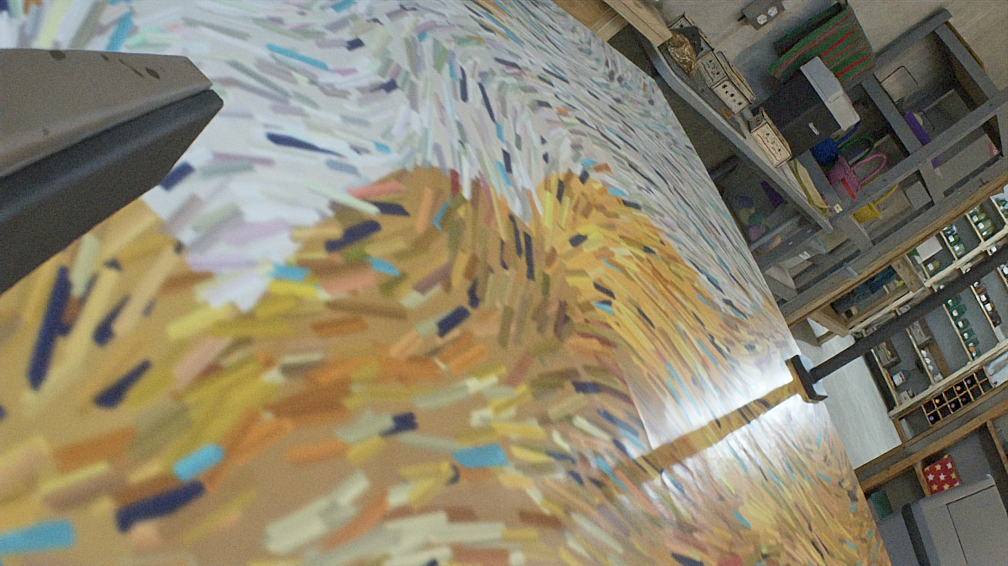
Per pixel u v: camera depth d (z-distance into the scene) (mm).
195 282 263
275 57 384
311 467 261
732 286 834
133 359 223
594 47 968
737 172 2074
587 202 620
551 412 406
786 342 901
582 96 786
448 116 509
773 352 827
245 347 267
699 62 1631
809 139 2030
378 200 389
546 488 364
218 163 307
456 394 352
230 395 250
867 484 2841
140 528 193
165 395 227
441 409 338
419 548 279
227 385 251
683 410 543
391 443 301
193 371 242
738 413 631
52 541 166
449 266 408
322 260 329
